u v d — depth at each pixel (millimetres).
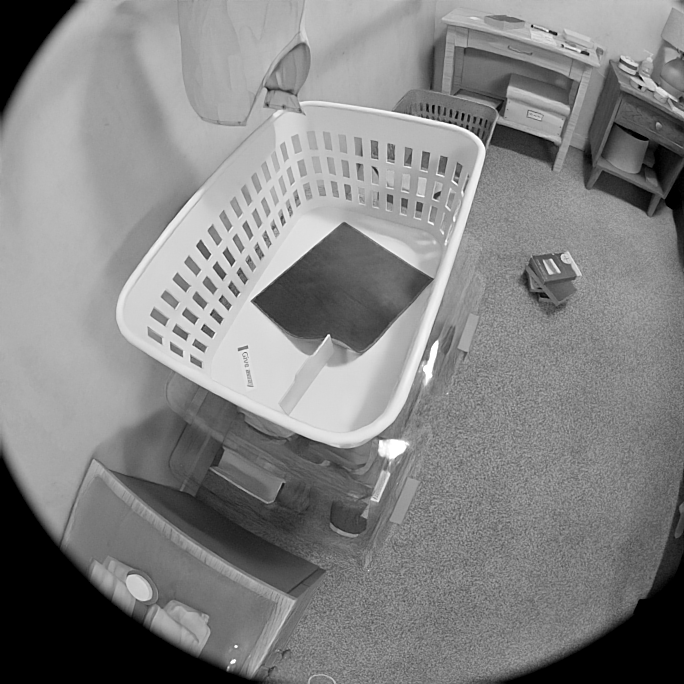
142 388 643
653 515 807
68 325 430
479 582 772
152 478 708
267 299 619
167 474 771
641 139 1488
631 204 1620
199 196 455
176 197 607
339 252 674
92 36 288
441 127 540
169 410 747
